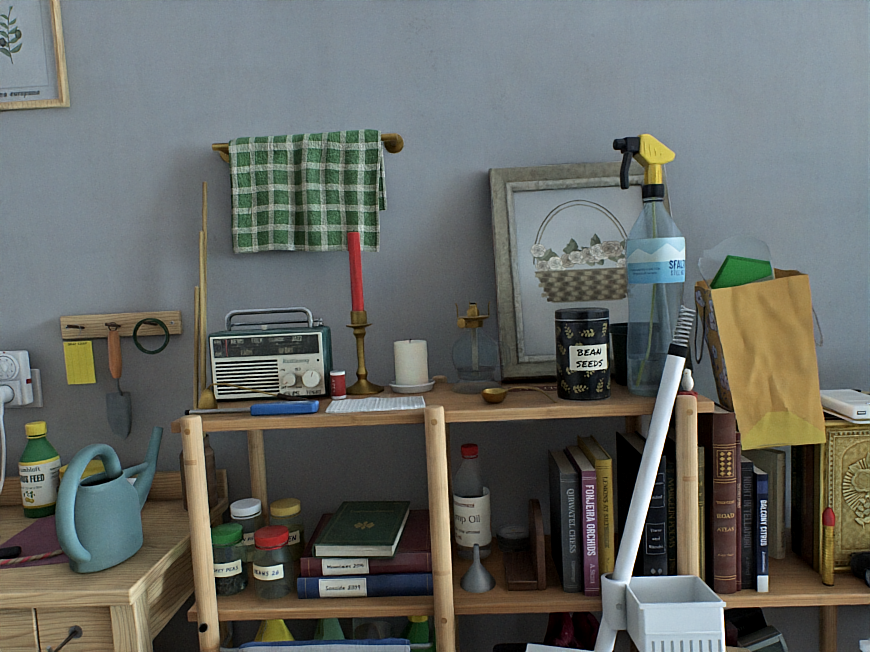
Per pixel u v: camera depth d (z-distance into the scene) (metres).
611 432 1.321
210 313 1.329
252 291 1.322
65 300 1.339
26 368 1.324
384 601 0.991
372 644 0.943
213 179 1.302
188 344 1.338
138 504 1.086
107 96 1.294
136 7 1.275
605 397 0.969
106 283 1.332
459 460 1.339
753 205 1.266
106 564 1.006
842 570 1.006
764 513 0.952
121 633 0.970
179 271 1.323
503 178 1.248
